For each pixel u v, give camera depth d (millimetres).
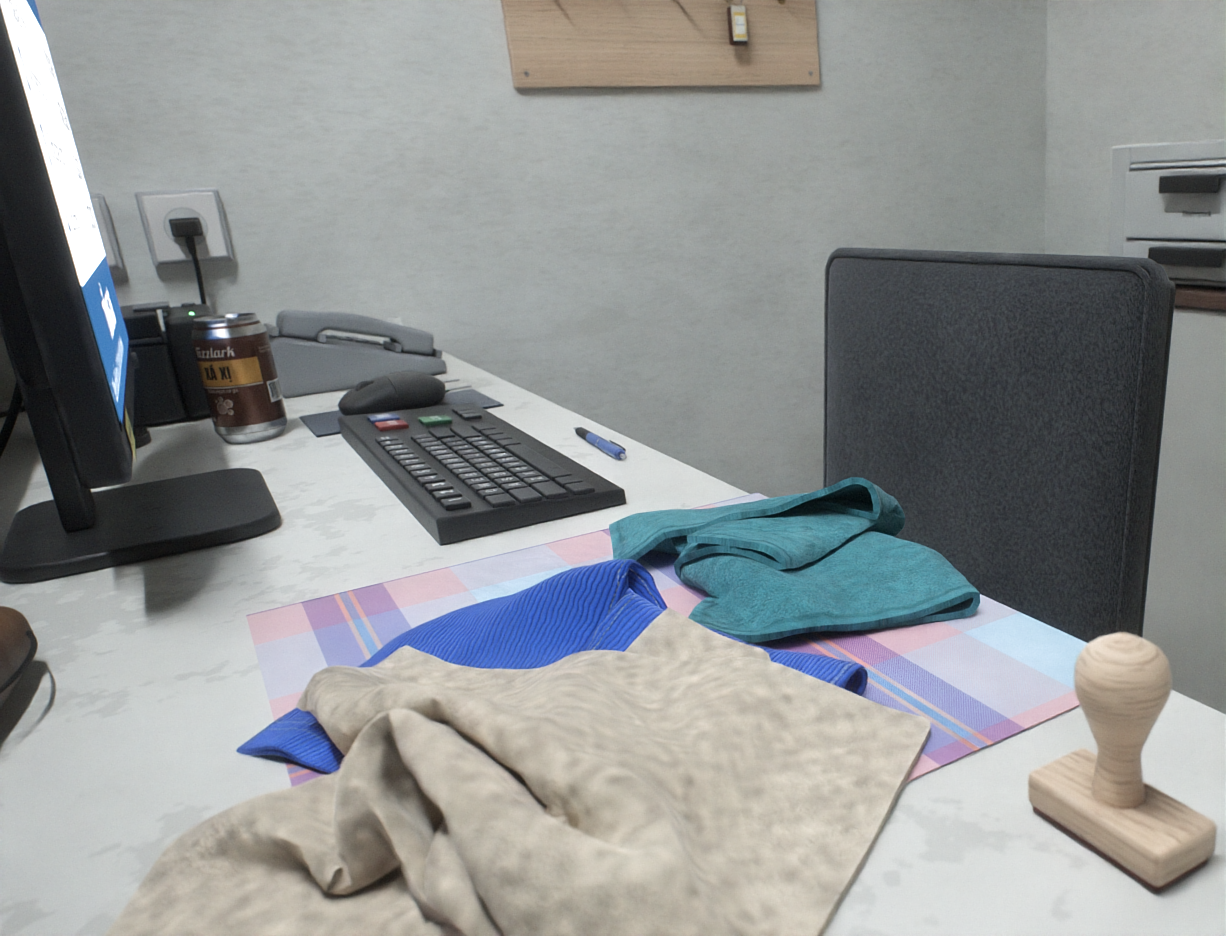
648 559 648
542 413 1088
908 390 1024
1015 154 2179
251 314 1036
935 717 443
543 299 1703
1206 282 1511
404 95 1520
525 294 1685
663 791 356
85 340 536
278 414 1042
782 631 512
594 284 1744
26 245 513
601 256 1740
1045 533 914
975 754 416
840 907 335
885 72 1959
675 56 1716
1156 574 1682
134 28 1331
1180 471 1594
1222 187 1440
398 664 493
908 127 2016
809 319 1994
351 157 1501
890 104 1982
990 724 435
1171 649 1691
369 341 1394
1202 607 1617
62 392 535
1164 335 818
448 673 492
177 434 1090
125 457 559
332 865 337
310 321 1253
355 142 1499
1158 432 868
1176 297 1516
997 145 2147
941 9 1995
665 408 1871
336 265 1523
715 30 1743
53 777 439
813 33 1844
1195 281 1527
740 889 335
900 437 1046
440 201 1581
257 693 504
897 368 1030
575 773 336
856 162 1970
